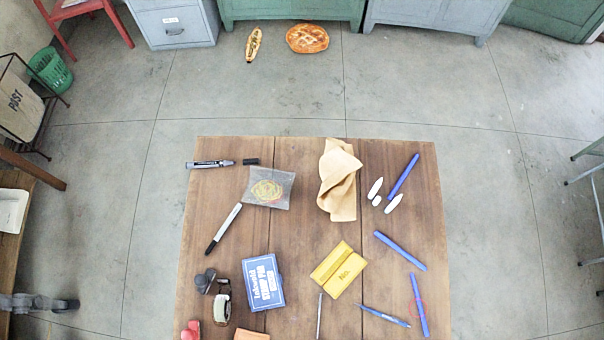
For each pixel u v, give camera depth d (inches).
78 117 66.19
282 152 29.53
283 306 24.73
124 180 60.38
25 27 58.39
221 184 28.36
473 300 52.60
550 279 53.48
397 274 25.67
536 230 57.22
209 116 65.69
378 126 65.09
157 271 54.11
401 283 25.40
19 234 47.07
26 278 52.13
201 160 29.20
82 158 62.20
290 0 65.26
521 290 52.94
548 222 57.82
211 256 26.07
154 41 69.99
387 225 27.17
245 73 69.85
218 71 70.15
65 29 74.37
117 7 81.04
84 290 52.14
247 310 24.56
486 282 53.72
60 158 62.23
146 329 50.27
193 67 70.73
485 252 55.77
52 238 55.54
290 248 26.42
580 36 75.32
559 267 54.29
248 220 27.23
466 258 55.42
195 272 25.55
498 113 67.27
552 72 73.51
